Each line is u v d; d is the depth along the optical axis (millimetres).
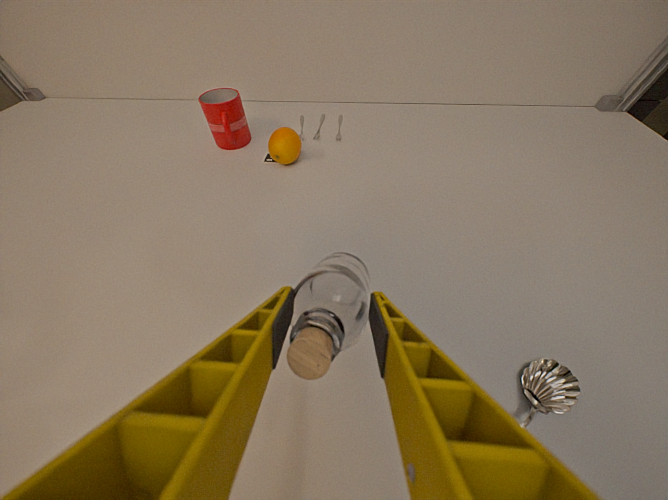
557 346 261
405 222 379
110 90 697
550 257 331
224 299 307
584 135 519
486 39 522
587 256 331
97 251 360
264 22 540
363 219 385
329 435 221
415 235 362
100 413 236
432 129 552
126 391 247
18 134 594
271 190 436
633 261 324
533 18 489
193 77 646
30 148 551
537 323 277
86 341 279
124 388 248
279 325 79
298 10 518
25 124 627
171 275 331
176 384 50
